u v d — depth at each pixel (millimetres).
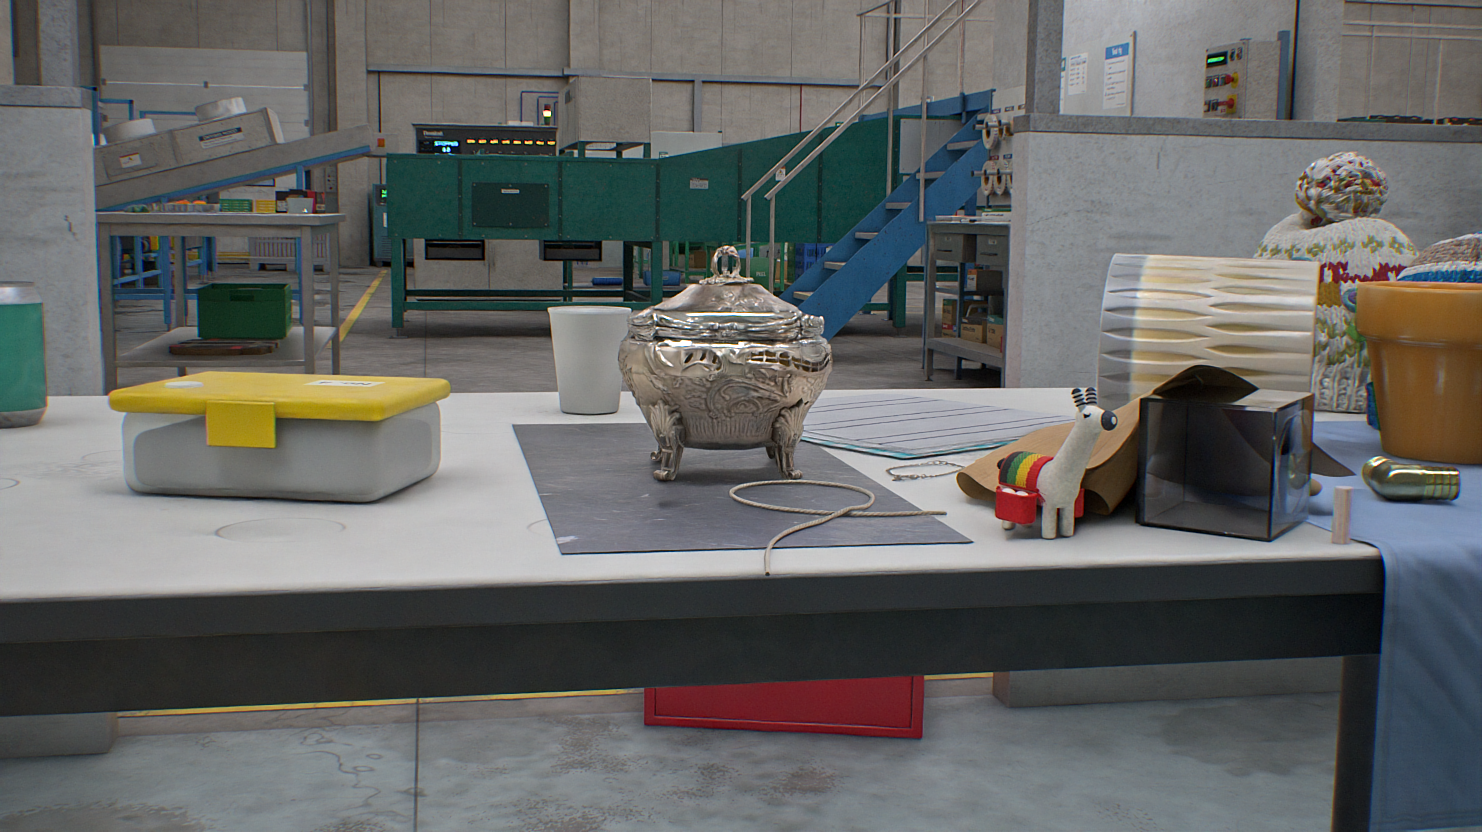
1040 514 963
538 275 14360
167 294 11286
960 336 8892
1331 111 6072
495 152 14497
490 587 777
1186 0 7059
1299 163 2962
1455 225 3043
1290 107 6186
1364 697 1711
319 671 816
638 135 11325
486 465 1117
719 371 1019
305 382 1028
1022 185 2887
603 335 1383
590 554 833
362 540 860
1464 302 1131
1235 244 2959
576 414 1400
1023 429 1312
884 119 11661
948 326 9396
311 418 955
